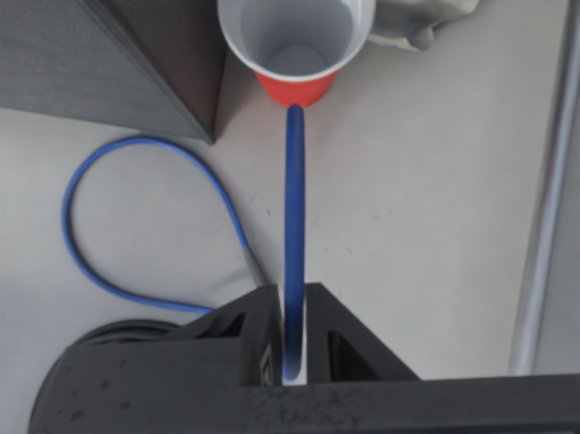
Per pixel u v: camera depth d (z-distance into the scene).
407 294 0.344
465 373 0.342
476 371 0.342
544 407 0.064
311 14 0.310
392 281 0.344
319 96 0.325
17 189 0.348
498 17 0.351
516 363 0.292
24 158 0.348
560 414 0.063
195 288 0.344
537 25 0.351
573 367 0.250
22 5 0.155
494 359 0.342
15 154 0.349
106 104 0.280
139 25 0.178
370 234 0.345
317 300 0.117
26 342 0.343
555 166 0.294
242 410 0.067
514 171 0.347
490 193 0.346
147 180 0.348
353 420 0.065
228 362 0.074
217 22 0.303
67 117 0.343
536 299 0.290
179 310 0.344
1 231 0.347
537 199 0.300
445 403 0.065
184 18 0.233
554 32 0.351
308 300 0.117
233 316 0.105
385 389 0.068
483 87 0.349
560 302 0.272
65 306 0.344
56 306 0.344
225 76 0.350
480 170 0.347
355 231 0.346
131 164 0.348
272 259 0.345
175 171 0.348
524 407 0.064
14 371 0.343
